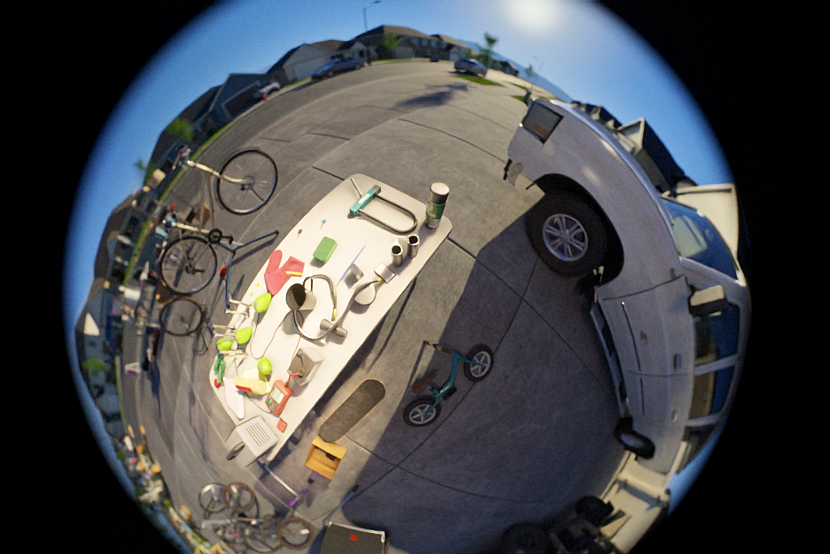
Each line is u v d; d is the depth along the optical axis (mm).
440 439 1053
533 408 1092
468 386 1174
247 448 264
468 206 1575
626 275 571
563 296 1366
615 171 351
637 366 545
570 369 1169
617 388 764
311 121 2297
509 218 1566
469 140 1974
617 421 839
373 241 634
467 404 1135
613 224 535
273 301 570
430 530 650
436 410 1070
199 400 899
